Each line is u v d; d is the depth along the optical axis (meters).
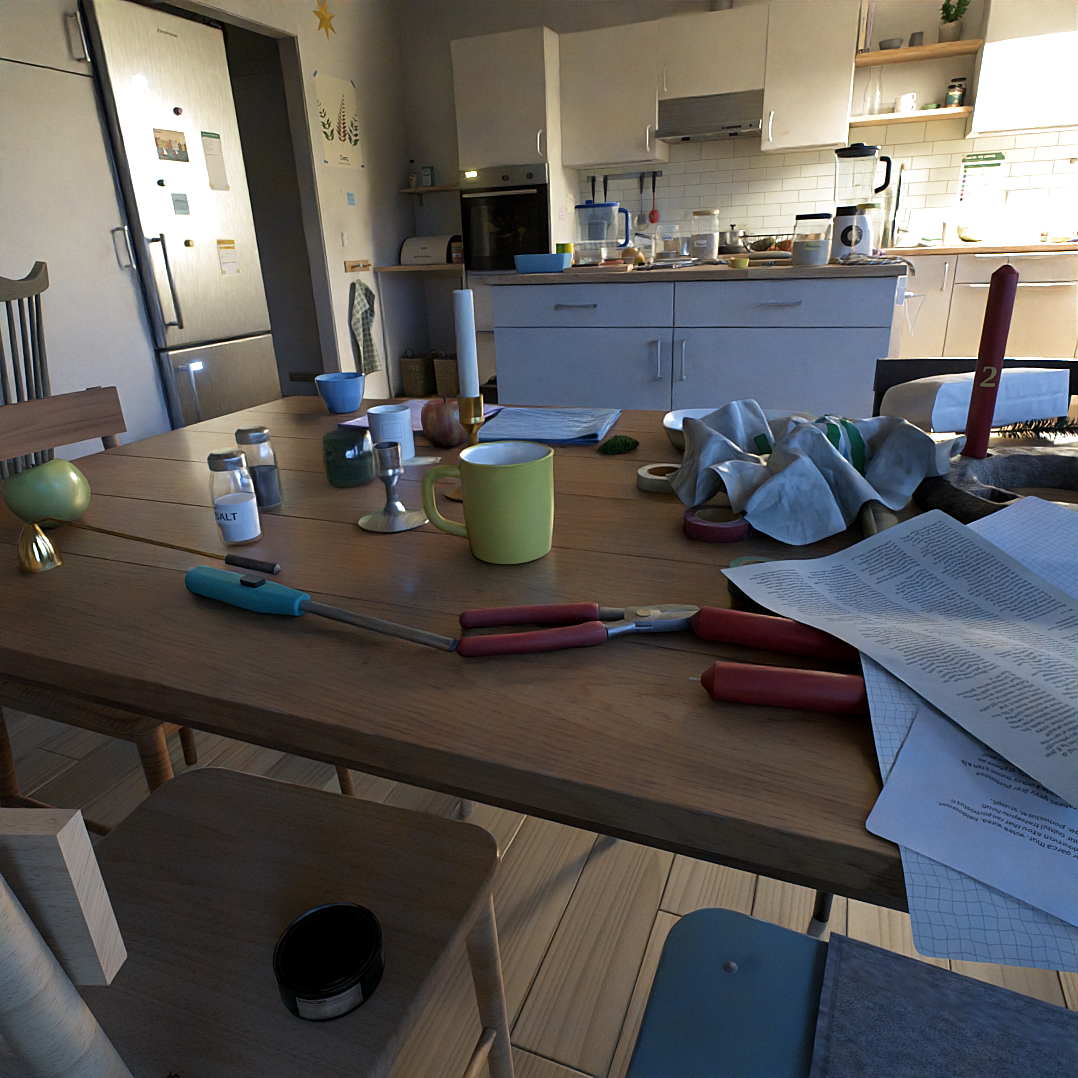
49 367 2.515
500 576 0.635
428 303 5.734
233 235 3.122
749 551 0.663
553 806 0.401
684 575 0.622
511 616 0.545
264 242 5.248
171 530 0.777
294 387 5.589
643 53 4.291
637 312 2.584
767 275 2.371
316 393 5.532
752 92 4.175
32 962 0.283
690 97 4.297
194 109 2.881
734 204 4.692
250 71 4.823
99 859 0.743
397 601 0.598
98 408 1.288
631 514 0.765
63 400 1.241
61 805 1.488
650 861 1.293
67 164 2.502
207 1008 0.591
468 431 0.825
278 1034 0.569
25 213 2.393
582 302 2.645
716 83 4.206
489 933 0.764
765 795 0.374
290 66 4.302
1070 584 0.548
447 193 5.376
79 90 2.514
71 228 2.536
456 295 0.771
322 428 1.200
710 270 2.430
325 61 4.480
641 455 0.973
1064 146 3.998
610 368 2.690
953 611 0.538
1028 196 4.109
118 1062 0.332
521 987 1.083
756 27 4.045
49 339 2.505
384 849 0.740
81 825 0.298
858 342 2.358
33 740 1.696
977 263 3.850
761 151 4.536
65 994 0.299
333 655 0.522
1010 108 3.763
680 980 0.597
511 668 0.496
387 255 5.266
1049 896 0.311
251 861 0.732
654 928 1.167
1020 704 0.396
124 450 1.115
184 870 0.725
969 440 0.775
